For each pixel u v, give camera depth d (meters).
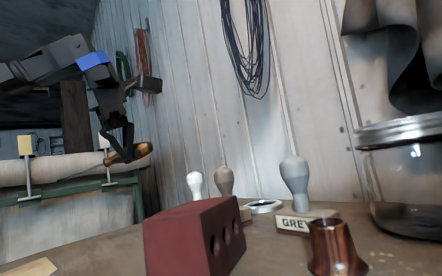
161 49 0.958
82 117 2.825
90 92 2.633
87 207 0.784
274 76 0.487
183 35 0.798
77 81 2.866
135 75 1.270
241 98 0.575
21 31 2.077
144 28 1.093
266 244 0.233
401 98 0.298
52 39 2.216
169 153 0.989
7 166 0.655
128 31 1.297
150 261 0.174
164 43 0.929
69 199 0.758
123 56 1.275
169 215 0.179
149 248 0.175
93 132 2.746
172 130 0.943
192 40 0.753
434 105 0.276
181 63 0.828
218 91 0.660
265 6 0.461
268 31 0.461
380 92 0.340
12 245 0.689
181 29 0.802
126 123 0.429
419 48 0.285
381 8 0.260
